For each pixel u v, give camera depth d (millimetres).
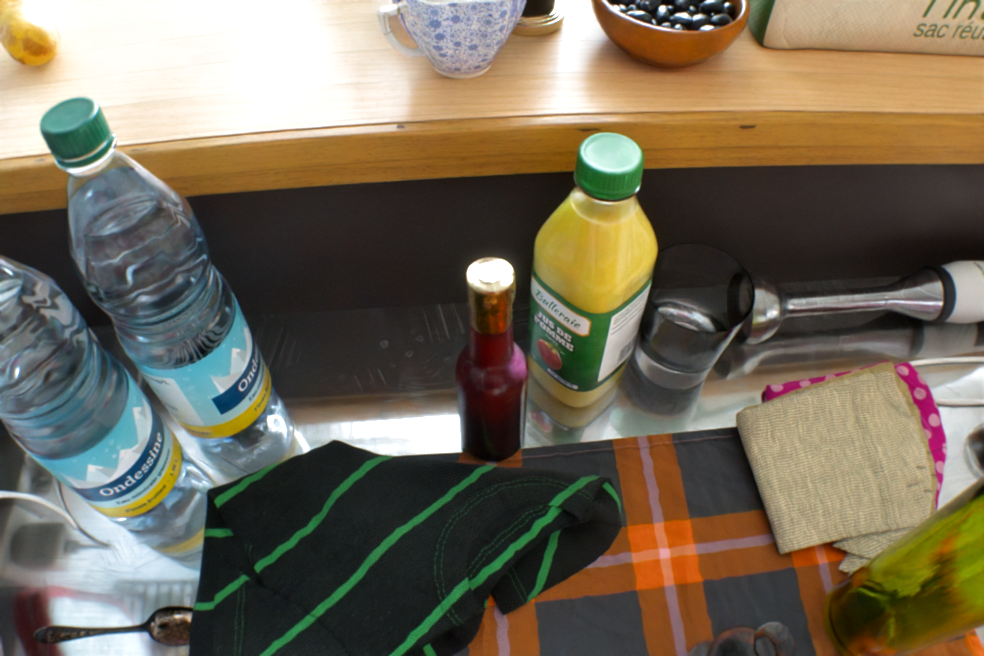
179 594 487
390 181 522
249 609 474
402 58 519
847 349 613
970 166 544
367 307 641
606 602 486
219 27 553
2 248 538
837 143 498
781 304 579
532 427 571
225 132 471
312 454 536
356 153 478
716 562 501
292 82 503
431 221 559
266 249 569
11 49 488
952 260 650
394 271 604
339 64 516
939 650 452
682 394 588
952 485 531
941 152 509
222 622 469
